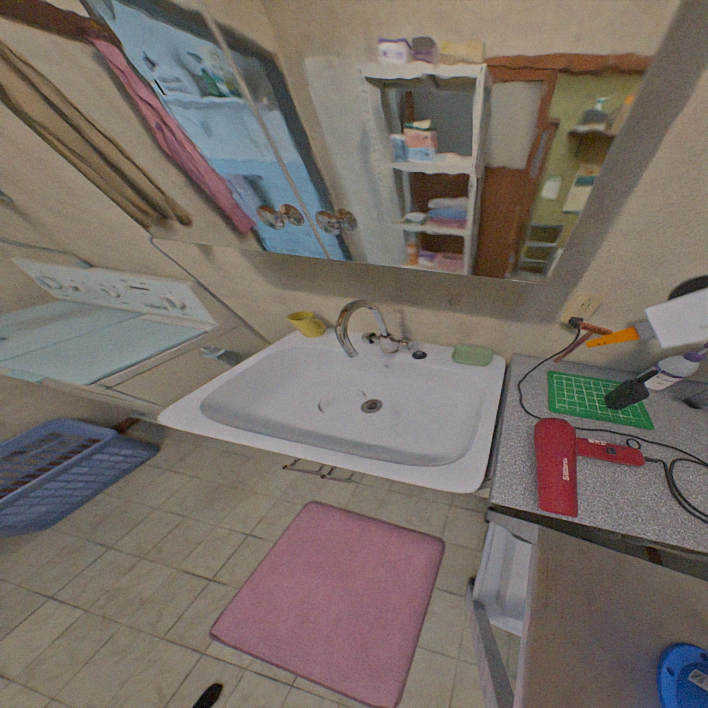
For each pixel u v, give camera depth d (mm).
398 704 582
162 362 665
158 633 654
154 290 712
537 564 344
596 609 309
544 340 603
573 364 640
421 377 689
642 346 550
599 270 413
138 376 628
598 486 382
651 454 433
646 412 512
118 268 718
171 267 659
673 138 264
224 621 671
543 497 330
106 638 642
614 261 394
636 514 352
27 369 568
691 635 295
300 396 664
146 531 831
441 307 576
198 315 751
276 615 686
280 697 585
